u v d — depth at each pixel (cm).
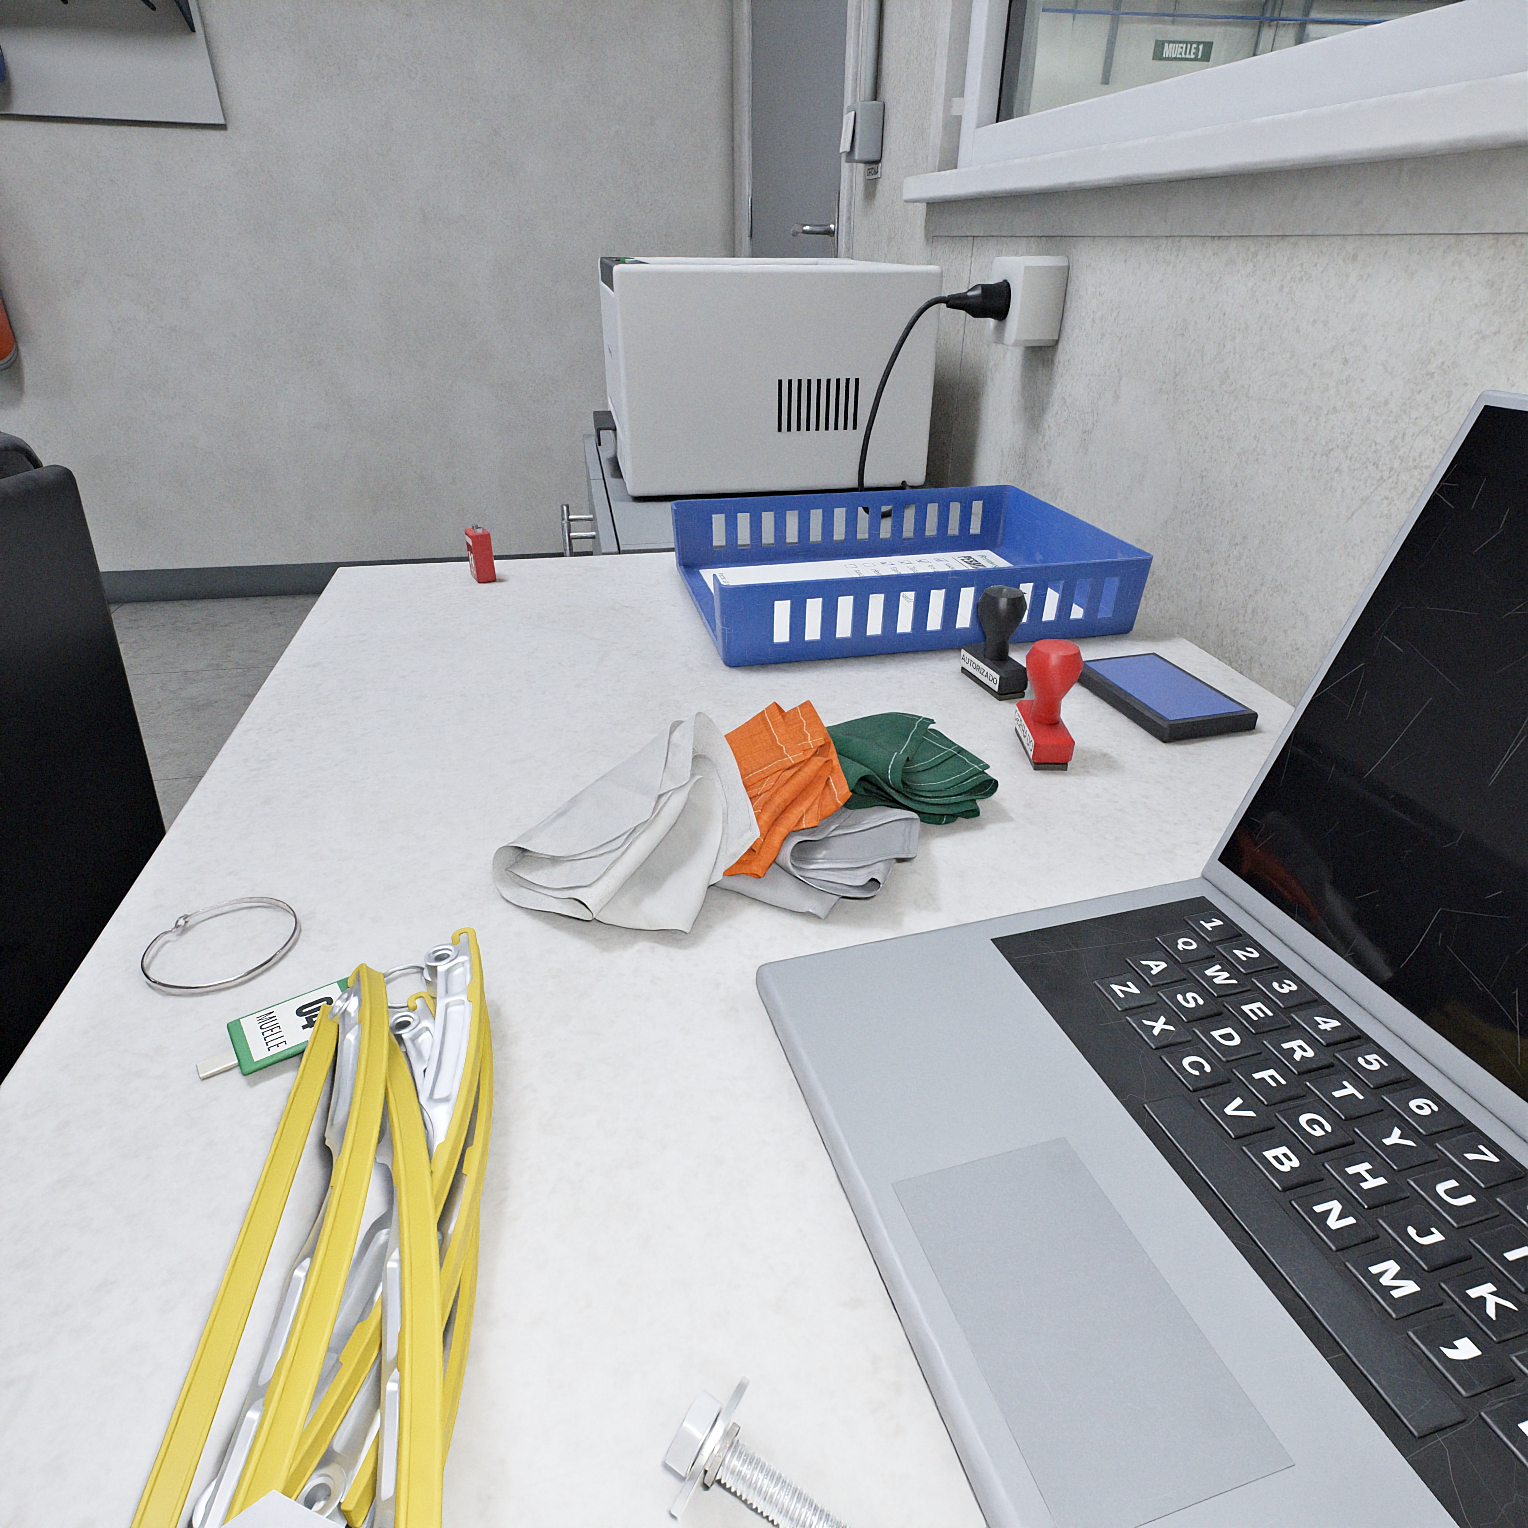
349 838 50.4
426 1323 23.3
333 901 45.7
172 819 187.5
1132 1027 36.5
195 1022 38.7
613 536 106.0
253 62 241.9
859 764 50.1
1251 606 76.5
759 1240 30.4
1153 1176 30.8
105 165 245.9
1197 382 80.7
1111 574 74.0
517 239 270.0
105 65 235.7
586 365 288.6
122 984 40.6
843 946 43.0
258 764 57.4
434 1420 21.6
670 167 269.0
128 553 289.1
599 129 261.8
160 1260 29.8
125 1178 32.4
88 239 252.2
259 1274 26.3
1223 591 79.6
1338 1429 24.5
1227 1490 23.2
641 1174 32.5
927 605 71.7
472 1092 32.2
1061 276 99.3
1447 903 35.4
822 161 184.7
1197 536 82.4
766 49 221.6
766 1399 26.4
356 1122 28.0
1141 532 90.4
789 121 206.7
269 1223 27.5
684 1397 26.4
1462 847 35.2
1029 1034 36.2
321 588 304.3
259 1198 27.9
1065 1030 36.4
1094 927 41.8
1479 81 51.1
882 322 114.3
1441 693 36.6
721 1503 24.2
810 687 67.9
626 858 43.3
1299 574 71.2
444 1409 25.2
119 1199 31.7
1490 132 50.5
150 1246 30.2
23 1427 25.8
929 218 134.6
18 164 242.8
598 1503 24.2
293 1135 30.1
